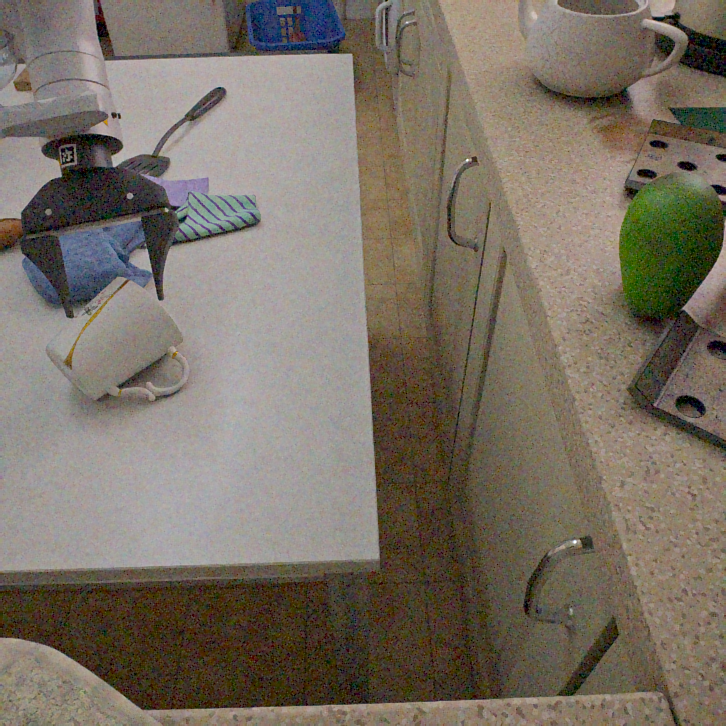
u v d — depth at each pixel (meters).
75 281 0.700
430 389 1.585
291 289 0.733
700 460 0.340
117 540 0.515
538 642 0.605
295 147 0.966
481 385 0.884
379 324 1.751
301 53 1.235
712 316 0.420
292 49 2.513
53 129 0.554
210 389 0.628
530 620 0.658
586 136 0.594
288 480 0.554
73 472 0.561
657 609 0.285
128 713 0.246
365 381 0.634
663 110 0.632
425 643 1.158
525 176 0.544
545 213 0.505
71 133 0.569
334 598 0.575
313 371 0.644
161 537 0.517
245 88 1.118
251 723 0.254
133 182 0.595
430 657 1.141
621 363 0.391
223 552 0.507
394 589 1.230
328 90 1.108
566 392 0.385
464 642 1.159
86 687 0.254
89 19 0.585
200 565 0.500
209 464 0.566
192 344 0.672
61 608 1.207
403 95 1.968
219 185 0.892
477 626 0.954
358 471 0.560
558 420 0.402
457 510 1.099
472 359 0.917
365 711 0.257
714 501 0.323
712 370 0.377
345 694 0.781
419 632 1.172
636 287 0.402
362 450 0.576
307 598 1.219
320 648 1.154
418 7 1.471
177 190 0.879
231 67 1.184
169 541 0.514
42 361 0.657
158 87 1.126
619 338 0.406
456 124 1.002
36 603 1.214
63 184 0.591
